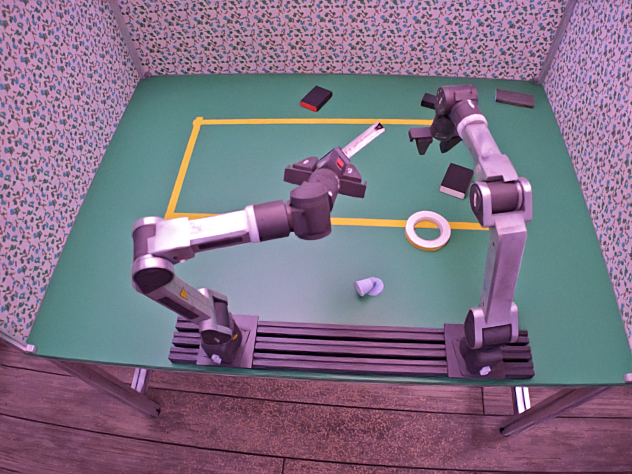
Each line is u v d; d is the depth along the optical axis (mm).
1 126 934
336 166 833
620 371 953
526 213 730
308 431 1710
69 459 1660
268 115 1466
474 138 787
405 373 958
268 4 1363
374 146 1369
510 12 1321
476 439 1664
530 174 1288
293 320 1061
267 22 1419
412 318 1052
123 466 1647
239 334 971
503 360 974
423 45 1454
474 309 832
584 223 1184
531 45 1413
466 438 1669
